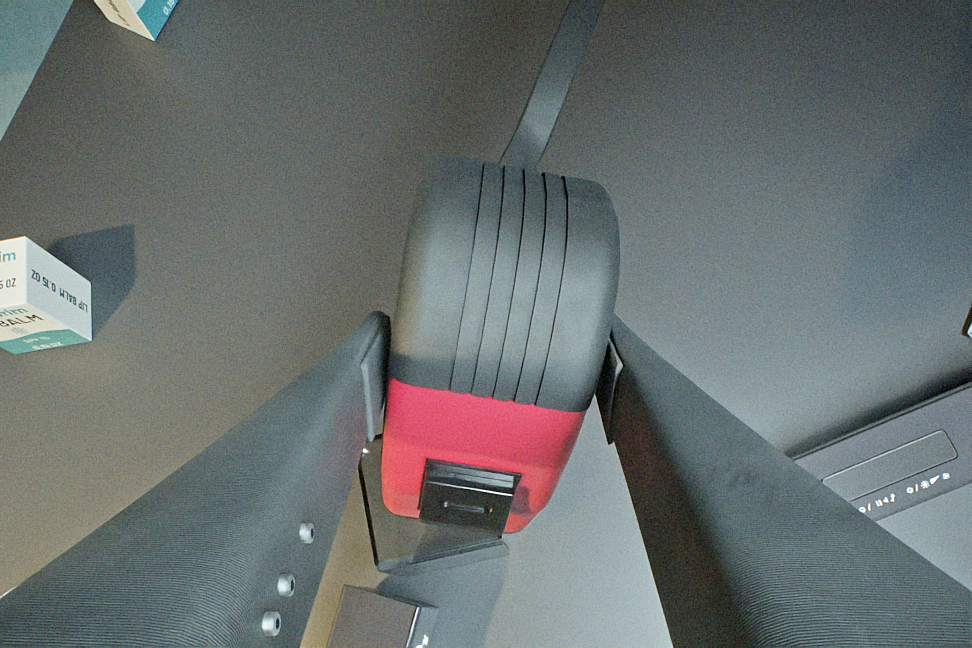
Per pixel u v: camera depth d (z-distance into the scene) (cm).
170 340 52.6
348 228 51.3
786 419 44.4
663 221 47.4
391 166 51.4
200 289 52.7
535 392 13.1
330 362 12.3
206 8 56.0
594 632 44.7
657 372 11.6
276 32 54.6
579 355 12.6
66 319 50.9
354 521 48.3
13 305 47.1
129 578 6.8
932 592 6.3
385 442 14.6
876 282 44.5
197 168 54.2
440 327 12.4
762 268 45.9
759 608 6.4
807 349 44.7
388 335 15.1
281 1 54.9
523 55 50.8
